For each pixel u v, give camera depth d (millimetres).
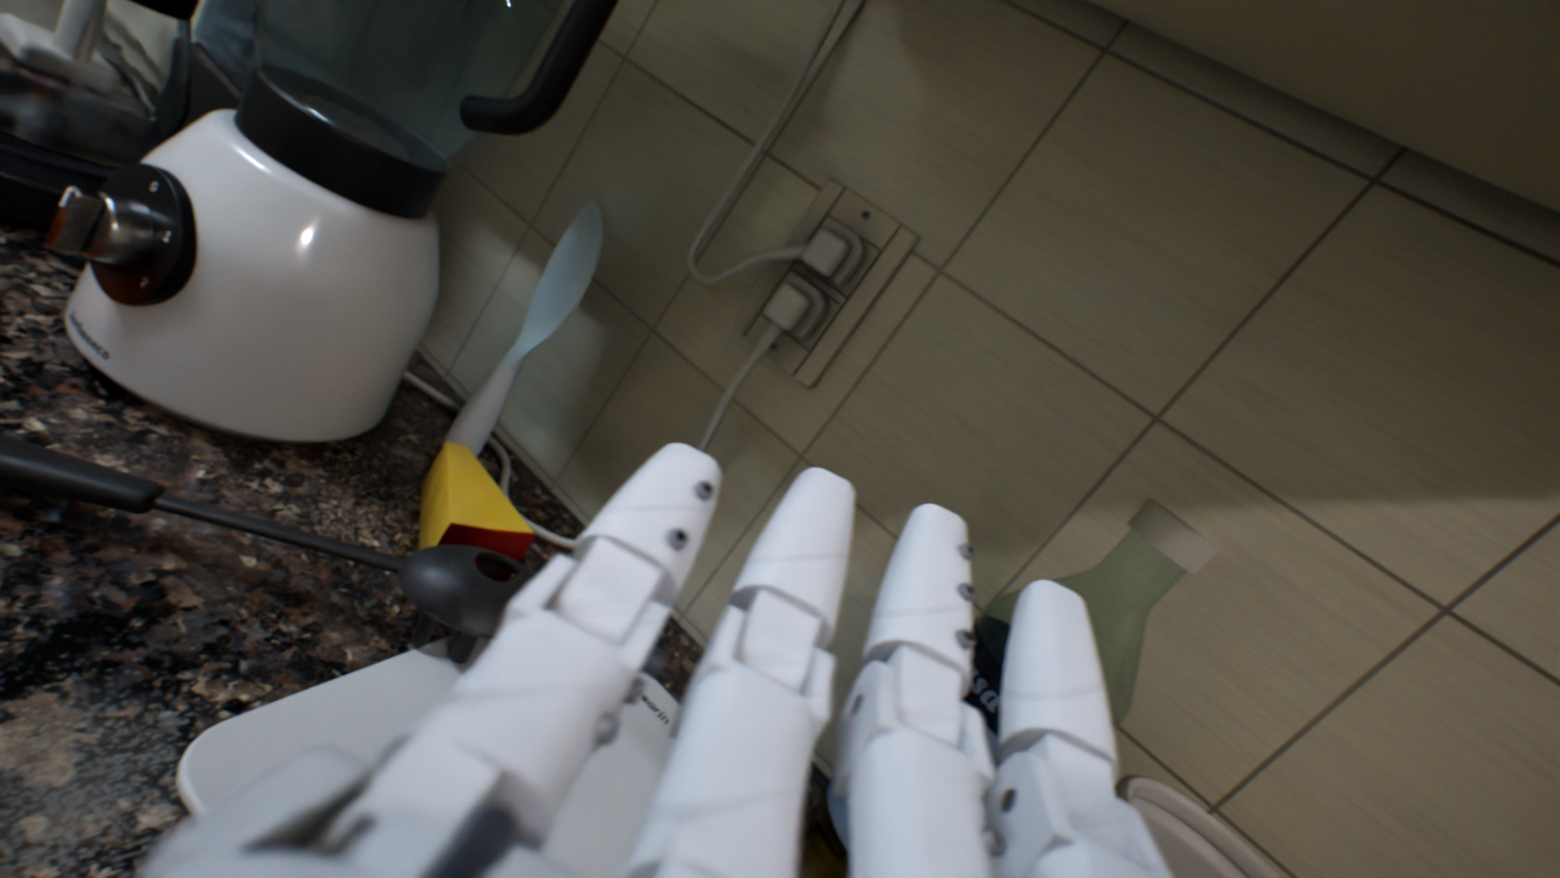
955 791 73
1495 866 341
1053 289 420
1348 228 362
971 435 440
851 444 472
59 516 309
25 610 271
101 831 230
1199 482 389
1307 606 369
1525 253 336
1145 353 400
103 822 233
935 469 449
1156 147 397
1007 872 79
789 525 100
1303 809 370
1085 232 413
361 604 362
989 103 435
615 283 552
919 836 65
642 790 344
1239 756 381
